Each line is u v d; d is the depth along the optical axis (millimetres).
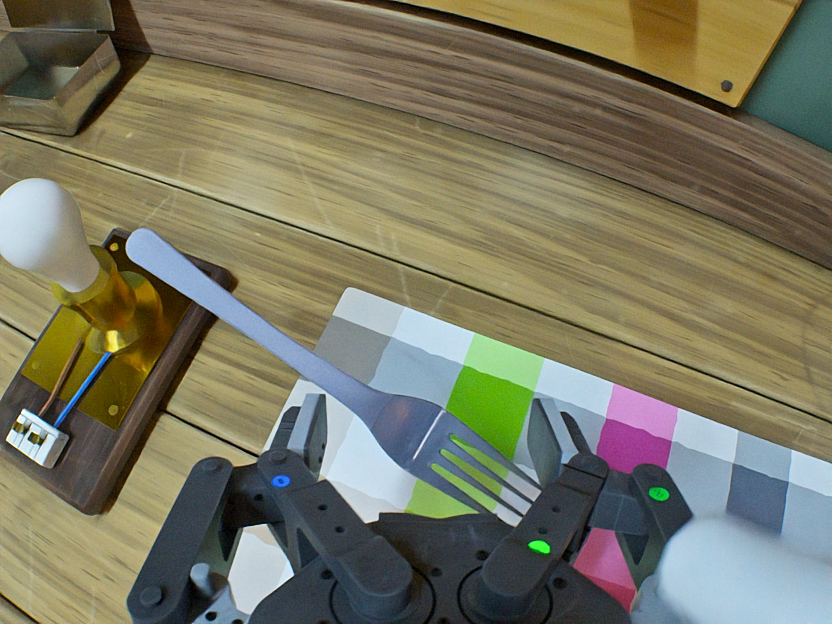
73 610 238
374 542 109
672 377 309
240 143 391
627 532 144
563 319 329
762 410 298
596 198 372
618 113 329
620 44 282
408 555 116
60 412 274
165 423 290
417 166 382
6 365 303
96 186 373
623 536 143
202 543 114
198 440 287
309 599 102
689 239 358
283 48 392
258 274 338
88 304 255
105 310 270
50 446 253
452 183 375
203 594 106
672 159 340
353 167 380
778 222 339
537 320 326
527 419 295
